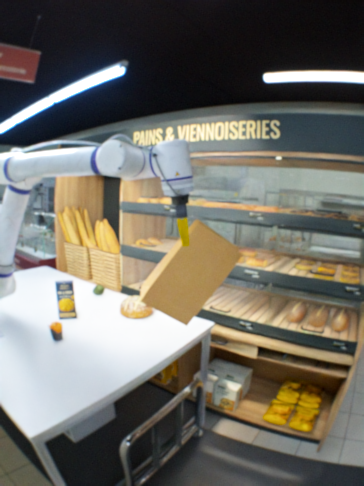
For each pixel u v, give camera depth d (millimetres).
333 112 3452
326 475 879
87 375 953
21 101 3526
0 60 1354
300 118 1248
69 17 1603
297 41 1985
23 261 2595
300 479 890
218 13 1705
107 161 744
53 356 1039
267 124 1343
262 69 2752
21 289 1745
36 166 837
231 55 2482
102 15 1666
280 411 1599
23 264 2604
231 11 1659
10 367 887
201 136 1548
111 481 924
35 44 1927
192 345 1358
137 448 1181
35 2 1262
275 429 1537
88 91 3549
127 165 751
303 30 1772
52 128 5689
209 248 954
